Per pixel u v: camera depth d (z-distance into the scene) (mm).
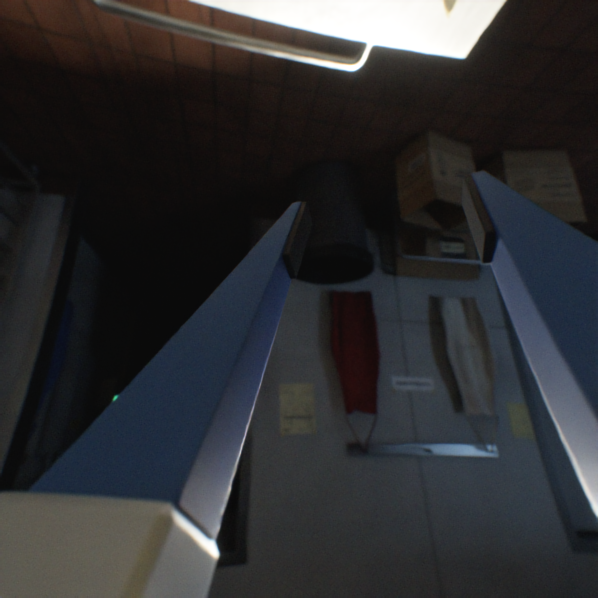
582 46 1554
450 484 2129
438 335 2440
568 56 1587
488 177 98
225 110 1765
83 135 1948
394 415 2192
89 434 62
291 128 1873
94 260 3117
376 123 1853
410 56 1528
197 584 51
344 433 2094
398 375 2283
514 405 2378
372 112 1786
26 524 51
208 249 3302
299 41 1456
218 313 80
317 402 2119
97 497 52
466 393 2286
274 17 511
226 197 2477
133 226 2882
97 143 1999
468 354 2380
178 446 55
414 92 1689
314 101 1717
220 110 1765
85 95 1713
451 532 2048
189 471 52
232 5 499
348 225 1953
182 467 52
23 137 1985
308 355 2203
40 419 2455
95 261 3141
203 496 54
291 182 2314
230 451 63
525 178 2029
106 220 2794
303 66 1552
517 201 85
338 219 1953
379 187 2382
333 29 527
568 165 2071
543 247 70
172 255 3433
